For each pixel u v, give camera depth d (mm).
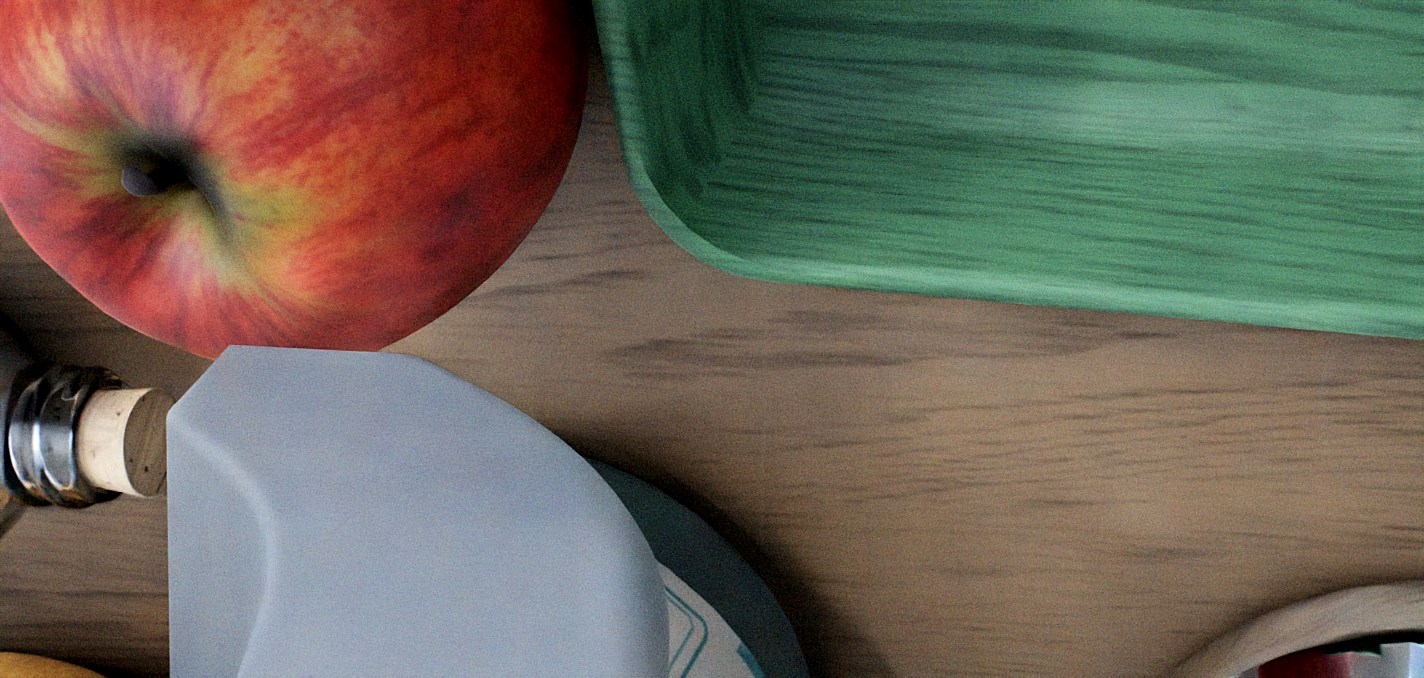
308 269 307
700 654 367
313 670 116
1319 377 339
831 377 368
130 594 447
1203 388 346
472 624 121
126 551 441
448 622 121
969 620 383
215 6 298
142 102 303
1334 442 344
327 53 298
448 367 392
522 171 316
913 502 375
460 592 124
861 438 372
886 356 362
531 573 127
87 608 453
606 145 360
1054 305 311
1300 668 346
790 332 366
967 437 365
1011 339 353
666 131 321
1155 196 314
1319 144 312
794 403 372
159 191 299
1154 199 314
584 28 330
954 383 361
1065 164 321
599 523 134
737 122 330
